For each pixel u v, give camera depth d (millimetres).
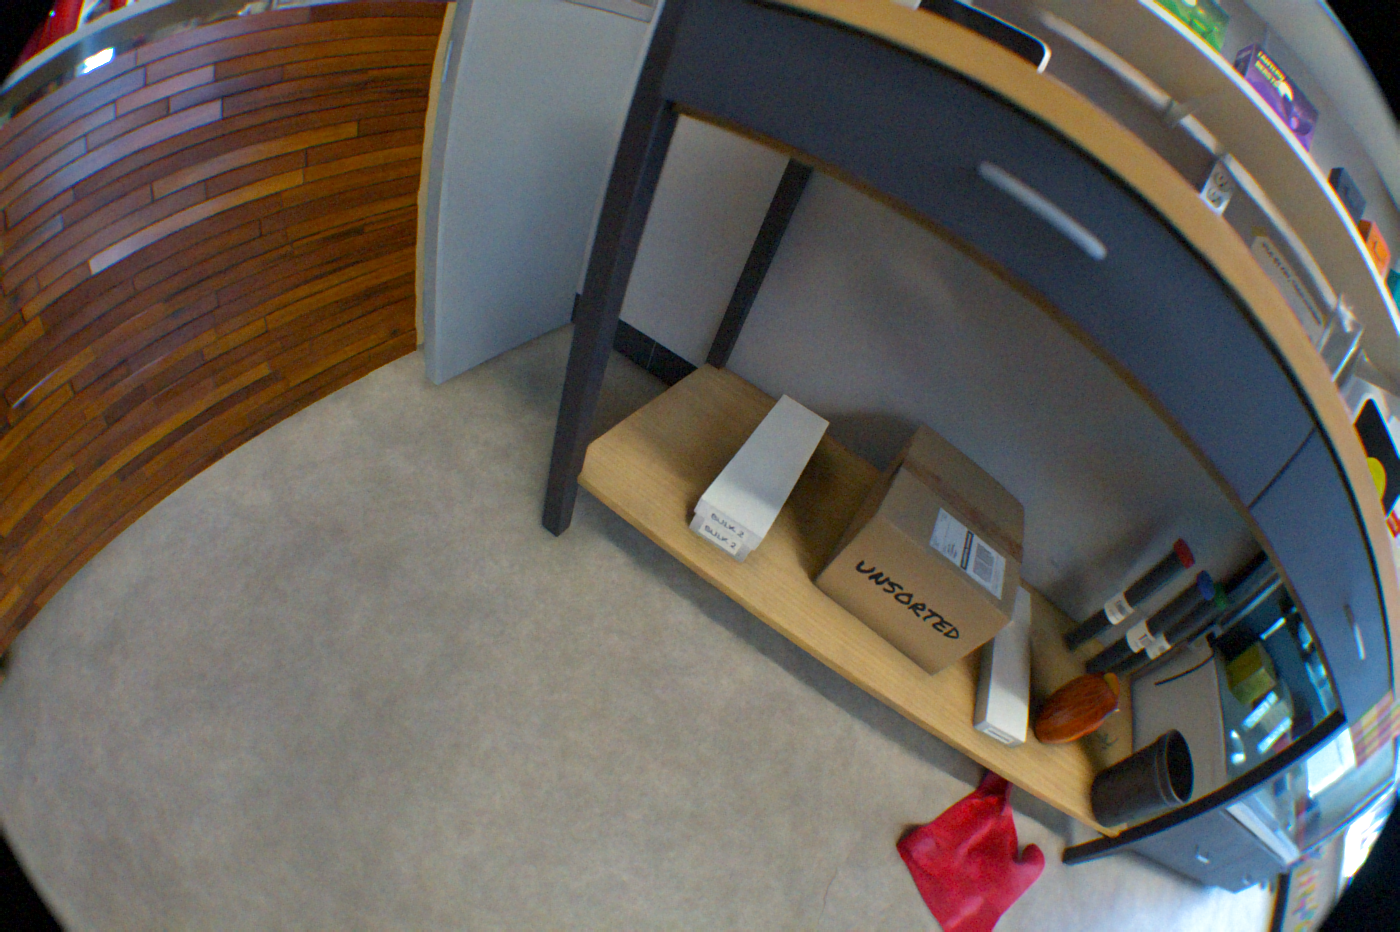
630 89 928
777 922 516
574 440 721
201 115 283
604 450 866
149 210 292
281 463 773
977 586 628
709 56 333
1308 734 206
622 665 769
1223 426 239
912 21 233
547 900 471
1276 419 197
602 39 757
